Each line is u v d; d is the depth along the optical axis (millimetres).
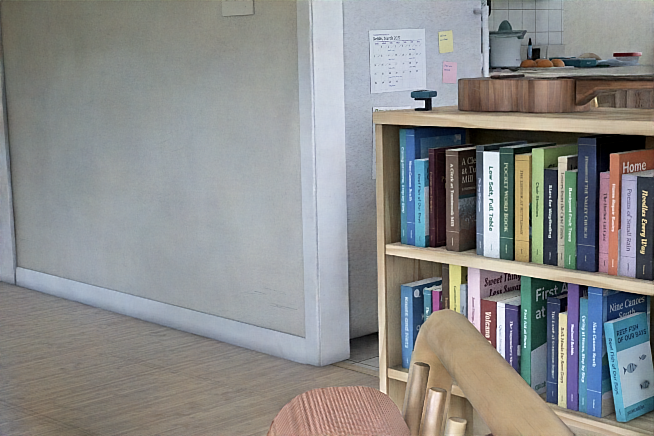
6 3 4933
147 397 3439
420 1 3984
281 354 3843
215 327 4095
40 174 4898
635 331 2028
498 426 609
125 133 4386
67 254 4814
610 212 1957
